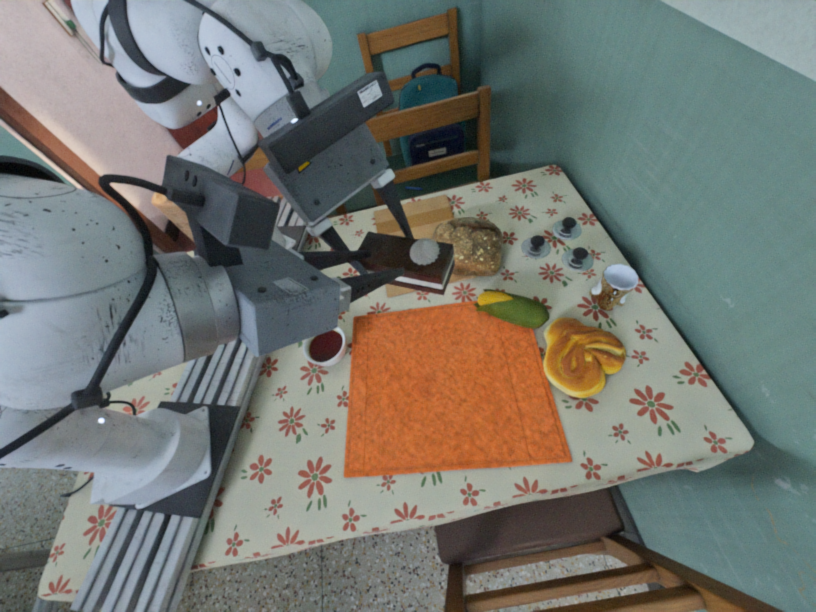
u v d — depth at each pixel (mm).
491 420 581
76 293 159
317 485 570
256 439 629
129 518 548
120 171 1871
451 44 1282
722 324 542
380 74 283
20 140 1349
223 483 594
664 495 809
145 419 518
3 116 1295
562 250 760
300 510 553
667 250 622
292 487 574
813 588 492
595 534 705
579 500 738
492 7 1157
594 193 810
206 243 216
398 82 1350
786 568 528
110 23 335
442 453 564
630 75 614
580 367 562
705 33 463
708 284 551
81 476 641
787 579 531
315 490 566
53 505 1366
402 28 1220
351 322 739
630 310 657
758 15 397
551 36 839
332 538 528
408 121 903
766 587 574
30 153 1393
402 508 533
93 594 498
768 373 485
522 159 1200
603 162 749
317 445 606
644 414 554
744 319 502
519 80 1077
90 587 506
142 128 2121
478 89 875
